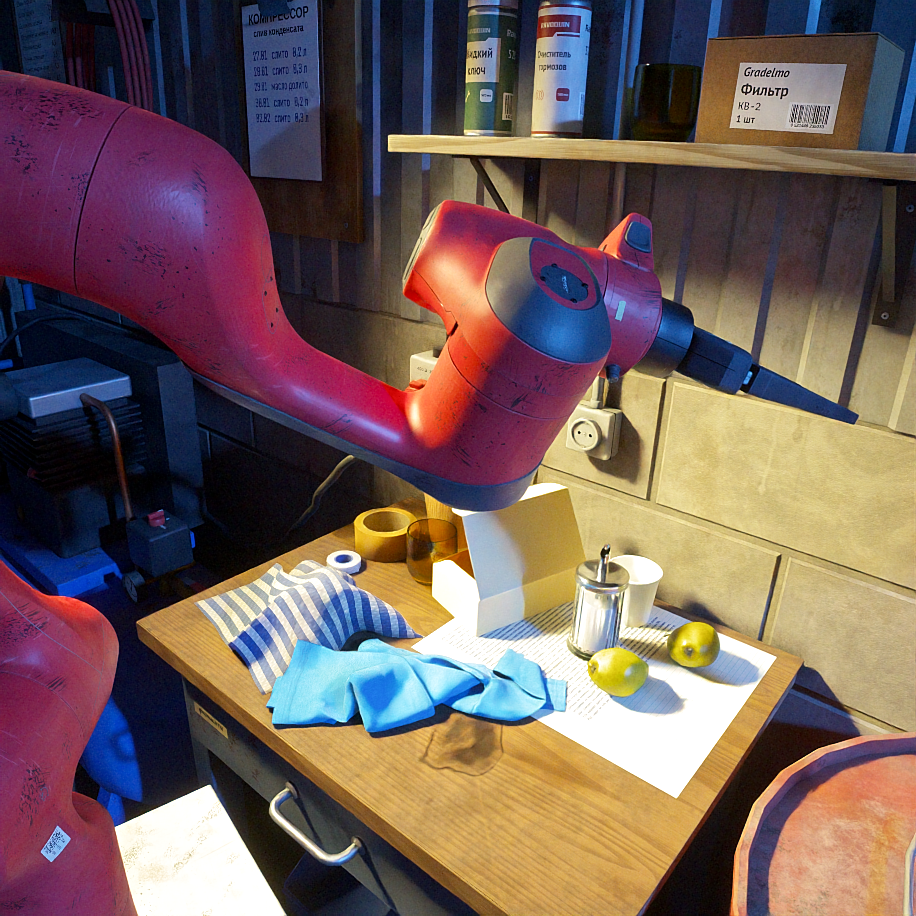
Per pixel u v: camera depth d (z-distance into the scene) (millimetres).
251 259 408
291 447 1660
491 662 972
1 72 365
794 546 973
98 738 1387
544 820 742
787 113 691
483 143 876
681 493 1061
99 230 363
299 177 1334
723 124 733
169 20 1522
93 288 388
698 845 1095
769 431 952
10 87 356
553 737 850
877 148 720
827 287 858
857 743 822
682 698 917
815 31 796
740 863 676
